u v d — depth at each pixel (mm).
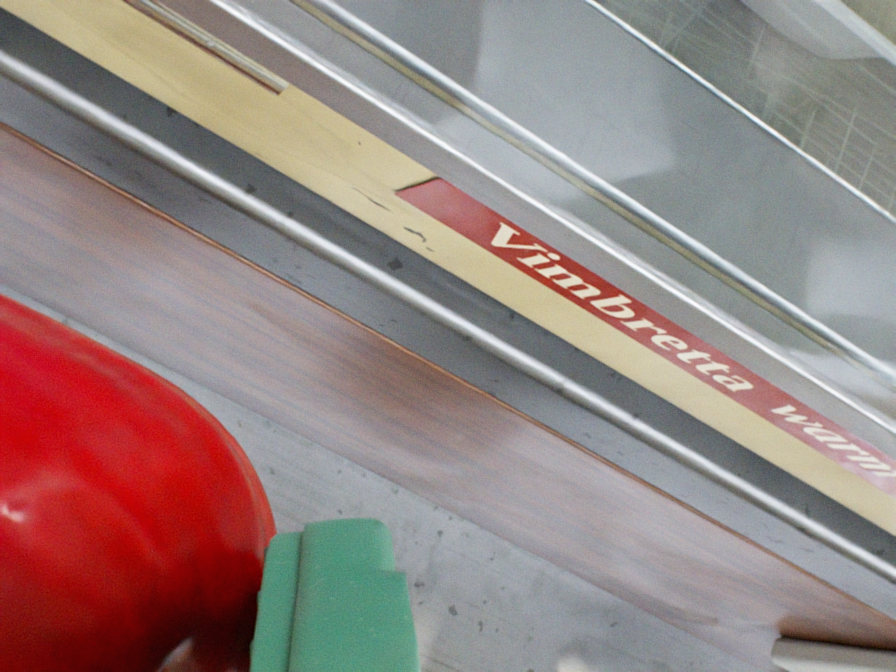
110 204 387
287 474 552
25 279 489
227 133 333
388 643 125
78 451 142
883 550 446
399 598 133
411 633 127
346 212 367
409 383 439
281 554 142
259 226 362
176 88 320
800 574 479
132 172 359
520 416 430
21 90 336
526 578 599
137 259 423
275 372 483
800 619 537
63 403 146
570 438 432
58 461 140
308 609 131
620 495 470
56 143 359
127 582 138
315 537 143
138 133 343
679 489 440
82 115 339
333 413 505
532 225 293
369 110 272
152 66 314
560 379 395
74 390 148
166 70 313
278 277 396
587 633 611
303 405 510
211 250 392
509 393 413
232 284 412
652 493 454
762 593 521
